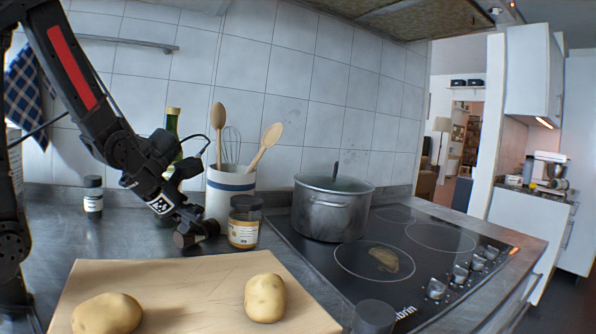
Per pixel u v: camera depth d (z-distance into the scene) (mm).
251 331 263
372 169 993
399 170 1076
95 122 286
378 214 815
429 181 3827
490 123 1727
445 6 626
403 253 543
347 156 924
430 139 6183
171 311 267
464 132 8190
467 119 8220
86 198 452
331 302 365
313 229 585
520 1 1584
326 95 851
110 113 305
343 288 399
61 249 334
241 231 488
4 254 166
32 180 456
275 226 638
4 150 178
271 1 721
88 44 500
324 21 816
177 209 424
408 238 631
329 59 842
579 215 1563
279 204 805
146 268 342
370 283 418
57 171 491
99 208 472
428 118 6516
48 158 477
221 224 552
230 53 685
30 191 449
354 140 931
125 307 207
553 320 1103
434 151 6293
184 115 645
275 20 735
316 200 538
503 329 357
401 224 735
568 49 1993
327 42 831
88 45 500
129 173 334
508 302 480
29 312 184
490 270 451
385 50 962
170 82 617
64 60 233
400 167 1077
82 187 525
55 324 176
